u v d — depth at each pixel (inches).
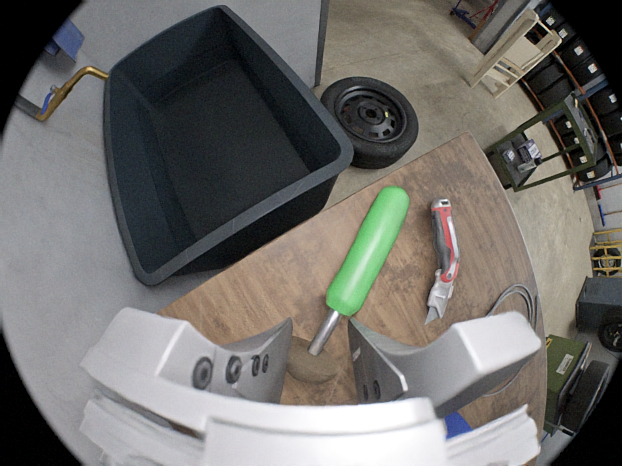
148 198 17.30
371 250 5.14
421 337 9.06
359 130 48.38
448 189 10.00
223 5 15.84
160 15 13.22
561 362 27.02
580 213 54.90
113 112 14.10
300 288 9.01
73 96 8.81
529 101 59.15
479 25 49.56
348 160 13.94
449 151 10.29
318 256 9.21
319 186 16.24
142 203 15.86
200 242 12.75
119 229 13.36
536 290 9.84
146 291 13.60
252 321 8.72
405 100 41.62
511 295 9.64
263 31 25.92
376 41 53.62
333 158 16.69
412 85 51.76
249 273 8.94
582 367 19.72
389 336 8.99
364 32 53.99
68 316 5.57
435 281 9.03
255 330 8.68
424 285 9.35
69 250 7.32
